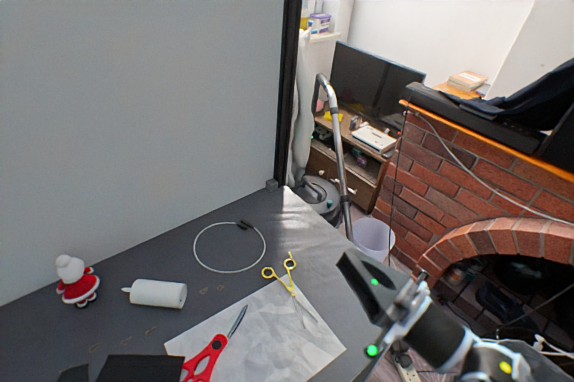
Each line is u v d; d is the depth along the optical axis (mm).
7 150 510
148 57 569
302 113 1408
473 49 1548
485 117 1114
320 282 754
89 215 665
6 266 611
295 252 815
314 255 813
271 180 985
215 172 828
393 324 335
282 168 966
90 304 667
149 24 541
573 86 949
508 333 1321
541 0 1063
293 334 654
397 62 1867
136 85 582
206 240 821
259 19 669
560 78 1020
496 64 1500
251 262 781
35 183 563
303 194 1526
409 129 1382
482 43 1510
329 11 1922
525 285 1488
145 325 644
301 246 832
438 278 1582
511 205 1182
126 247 775
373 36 1919
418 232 1564
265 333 651
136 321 648
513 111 1046
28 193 565
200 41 614
